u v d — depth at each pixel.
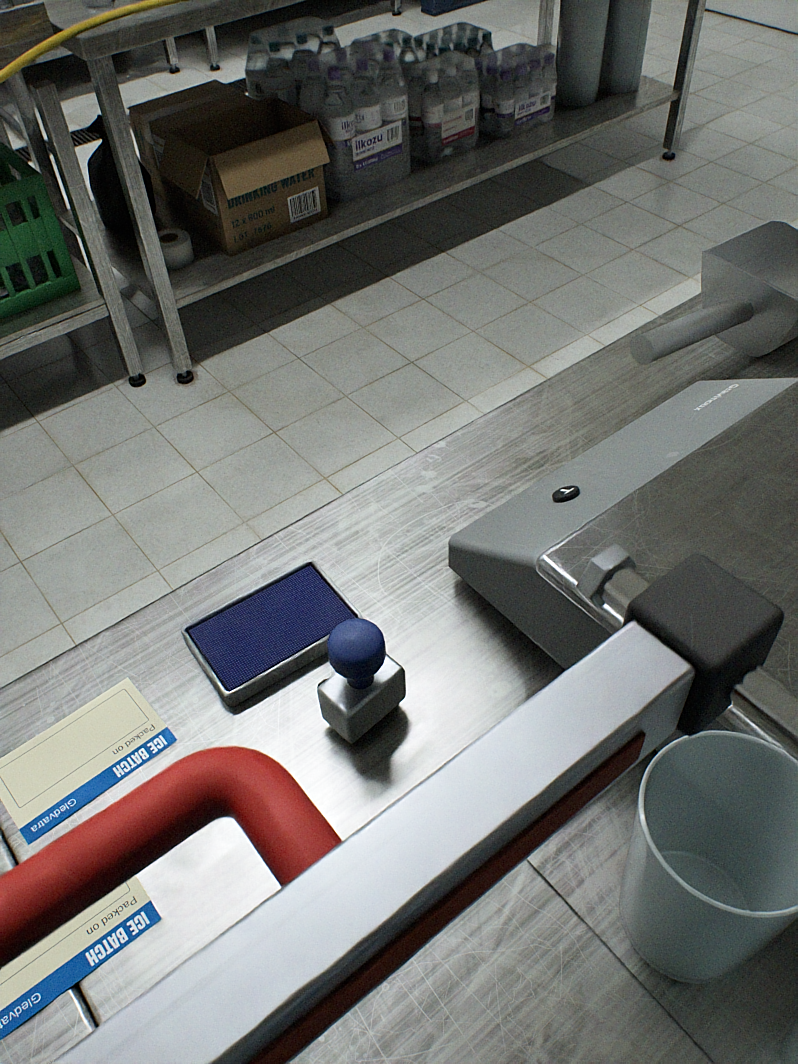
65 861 0.181
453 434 0.695
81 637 1.651
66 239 2.409
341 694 0.487
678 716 0.212
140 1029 0.153
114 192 2.188
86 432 2.067
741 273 0.716
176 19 1.658
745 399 0.592
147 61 3.770
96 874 0.182
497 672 0.540
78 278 2.057
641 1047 0.386
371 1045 0.391
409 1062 0.386
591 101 2.706
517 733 0.190
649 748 0.211
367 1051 0.389
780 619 0.207
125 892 0.456
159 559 1.780
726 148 2.962
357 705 0.482
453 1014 0.398
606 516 0.482
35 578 1.758
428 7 4.010
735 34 3.703
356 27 3.961
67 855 0.182
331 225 2.255
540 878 0.438
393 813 0.178
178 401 2.134
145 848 0.186
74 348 2.308
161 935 0.441
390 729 0.516
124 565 1.772
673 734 0.459
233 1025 0.153
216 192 2.043
